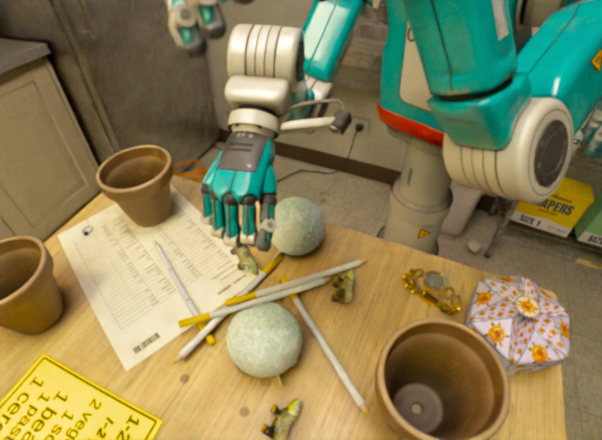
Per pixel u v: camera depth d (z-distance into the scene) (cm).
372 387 36.5
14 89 122.5
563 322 34.2
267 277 47.6
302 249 46.4
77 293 46.2
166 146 181.4
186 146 196.5
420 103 46.9
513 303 35.3
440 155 53.2
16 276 42.6
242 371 38.4
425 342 32.6
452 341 31.8
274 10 154.6
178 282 46.3
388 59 46.5
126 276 48.1
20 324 38.1
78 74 131.1
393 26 42.9
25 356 39.6
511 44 21.0
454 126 24.8
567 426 102.3
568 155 25.2
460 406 31.3
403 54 44.3
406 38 42.5
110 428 33.6
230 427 34.0
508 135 22.4
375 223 171.8
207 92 198.7
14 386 36.8
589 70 24.8
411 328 31.1
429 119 47.7
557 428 32.0
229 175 26.7
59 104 140.6
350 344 40.3
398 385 35.1
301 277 47.4
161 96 167.1
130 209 50.4
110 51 132.8
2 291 41.4
